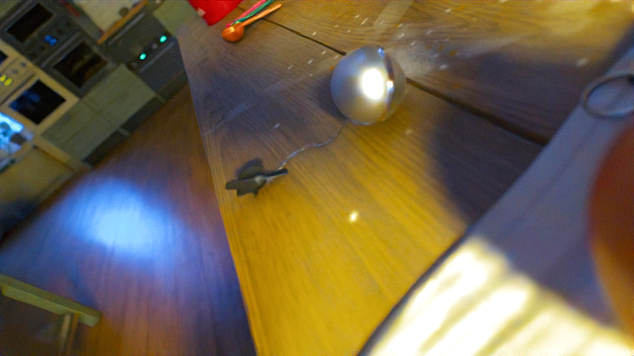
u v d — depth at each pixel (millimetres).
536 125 172
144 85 3854
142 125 4050
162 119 3717
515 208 150
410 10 324
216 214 1882
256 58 492
